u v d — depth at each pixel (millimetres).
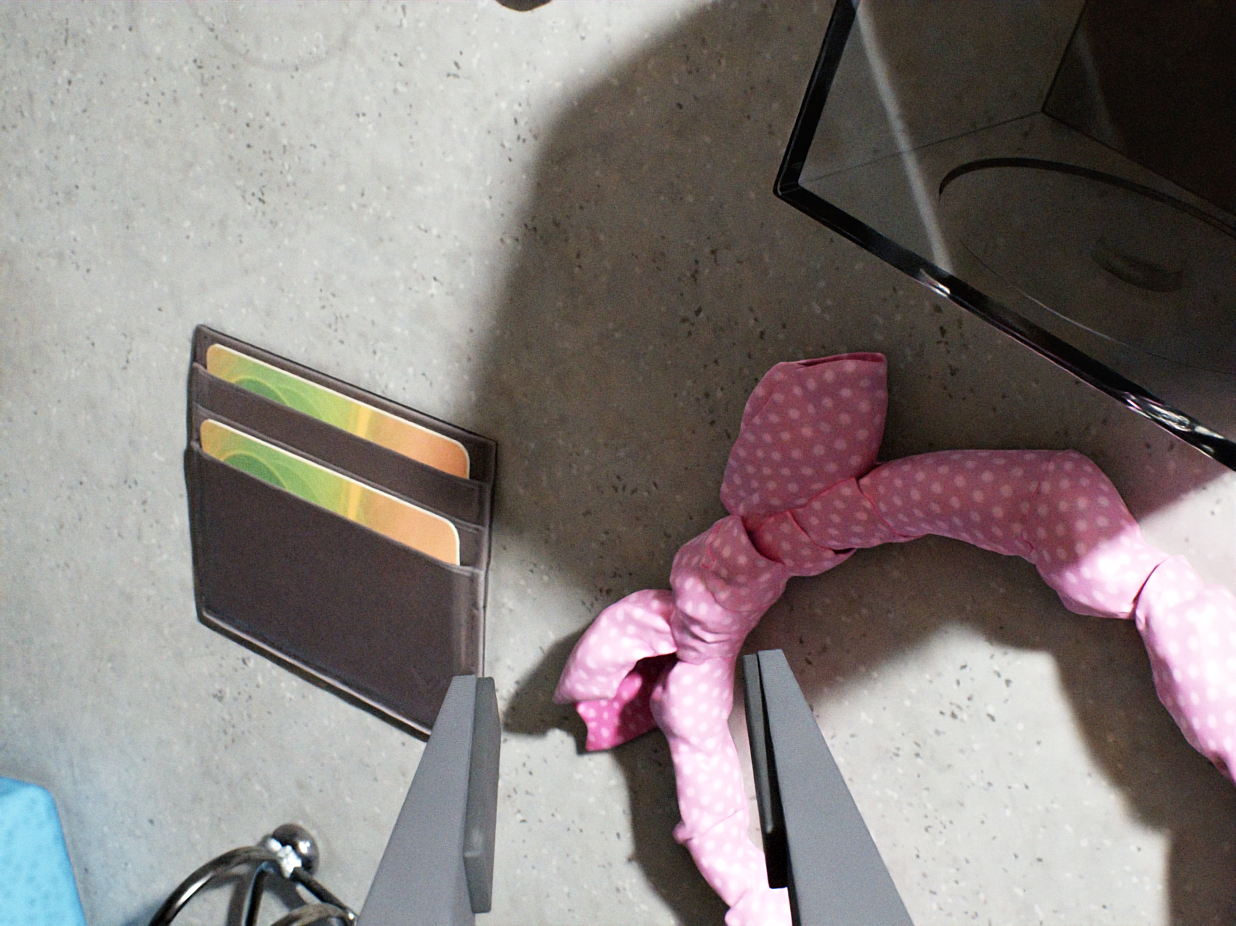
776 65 340
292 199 431
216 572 481
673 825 409
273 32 420
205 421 464
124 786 546
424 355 418
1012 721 347
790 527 348
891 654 360
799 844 186
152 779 535
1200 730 304
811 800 192
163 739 526
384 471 430
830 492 340
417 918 180
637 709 400
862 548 358
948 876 366
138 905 559
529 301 394
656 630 372
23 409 525
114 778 548
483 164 391
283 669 482
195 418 470
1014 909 358
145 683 524
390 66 400
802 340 353
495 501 416
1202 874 330
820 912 176
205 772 517
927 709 358
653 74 358
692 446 377
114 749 543
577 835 429
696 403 373
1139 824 336
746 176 351
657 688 381
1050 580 316
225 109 437
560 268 386
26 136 489
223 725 505
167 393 481
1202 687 301
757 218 352
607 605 404
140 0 446
